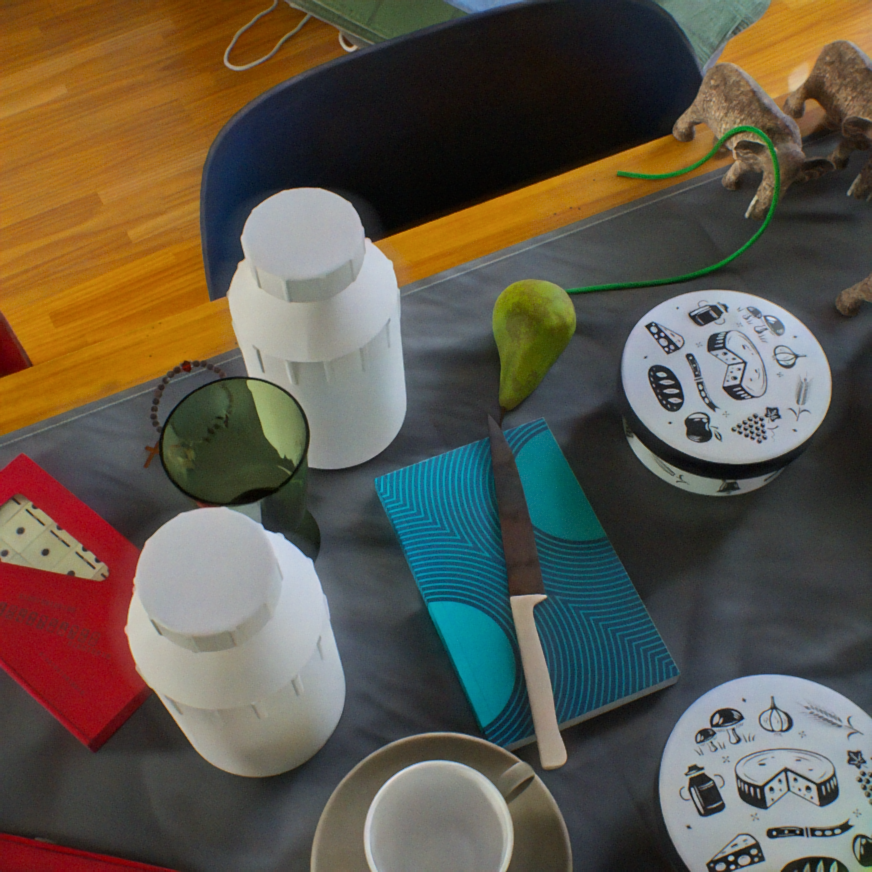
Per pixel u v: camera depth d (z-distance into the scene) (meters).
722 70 0.906
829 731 0.668
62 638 0.757
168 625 0.571
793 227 0.932
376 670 0.762
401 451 0.842
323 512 0.819
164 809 0.722
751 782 0.653
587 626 0.756
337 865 0.688
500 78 1.060
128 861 0.687
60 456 0.848
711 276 0.911
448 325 0.895
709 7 1.583
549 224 0.943
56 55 2.158
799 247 0.922
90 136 2.055
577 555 0.780
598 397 0.859
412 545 0.788
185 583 0.581
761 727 0.670
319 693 0.668
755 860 0.635
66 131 2.063
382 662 0.764
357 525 0.814
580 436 0.844
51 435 0.857
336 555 0.803
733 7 1.585
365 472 0.834
